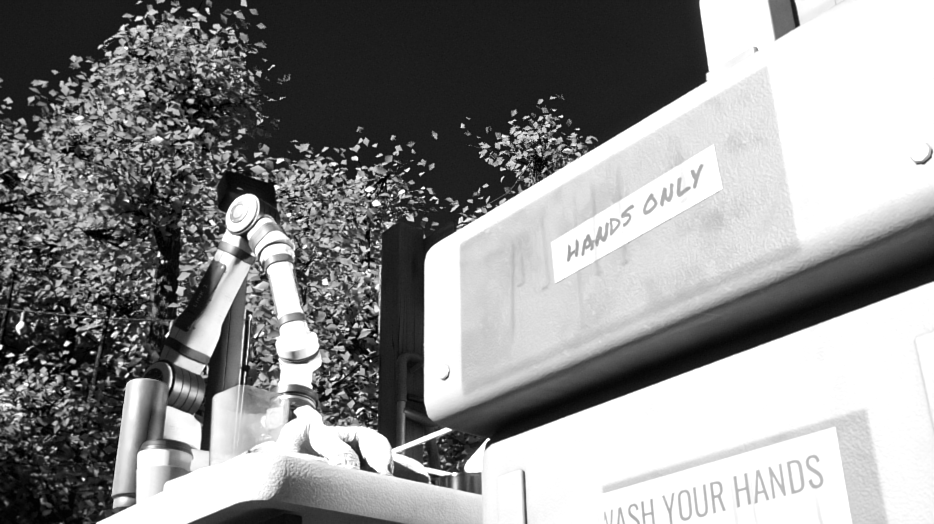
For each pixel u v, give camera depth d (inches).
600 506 28.64
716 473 25.98
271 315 496.26
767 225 24.86
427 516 41.99
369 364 794.27
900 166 22.53
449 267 34.49
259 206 67.67
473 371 32.01
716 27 49.99
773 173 25.15
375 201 1148.47
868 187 23.00
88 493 525.83
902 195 22.34
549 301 30.18
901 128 22.77
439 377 33.27
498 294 32.09
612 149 29.86
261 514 41.82
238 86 599.91
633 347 27.96
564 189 31.03
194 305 67.43
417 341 90.72
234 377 70.68
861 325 24.01
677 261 26.77
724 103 27.00
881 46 23.75
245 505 38.71
